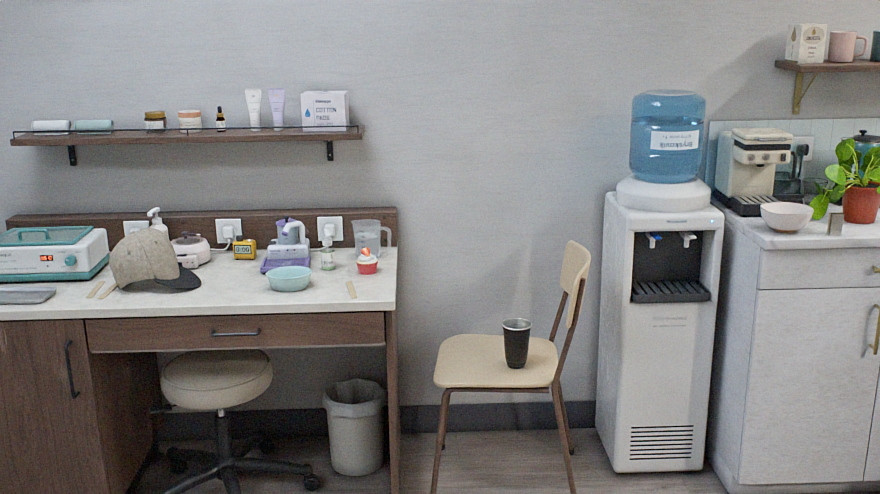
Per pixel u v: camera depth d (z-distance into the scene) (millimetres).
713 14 2832
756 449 2707
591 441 3169
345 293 2509
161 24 2775
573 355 3176
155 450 3130
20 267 2608
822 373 2637
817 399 2663
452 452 3106
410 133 2910
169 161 2907
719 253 2710
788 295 2556
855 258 2529
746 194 2815
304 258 2782
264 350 3123
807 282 2546
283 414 3195
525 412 3231
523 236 3033
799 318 2580
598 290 3104
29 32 2767
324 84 2850
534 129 2922
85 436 2537
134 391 2852
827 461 2729
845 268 2538
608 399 2984
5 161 2886
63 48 2785
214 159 2910
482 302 3101
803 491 2834
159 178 2922
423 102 2880
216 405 2597
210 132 2780
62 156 2888
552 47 2843
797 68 2716
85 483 2583
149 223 2885
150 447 3009
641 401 2849
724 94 2911
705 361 2815
